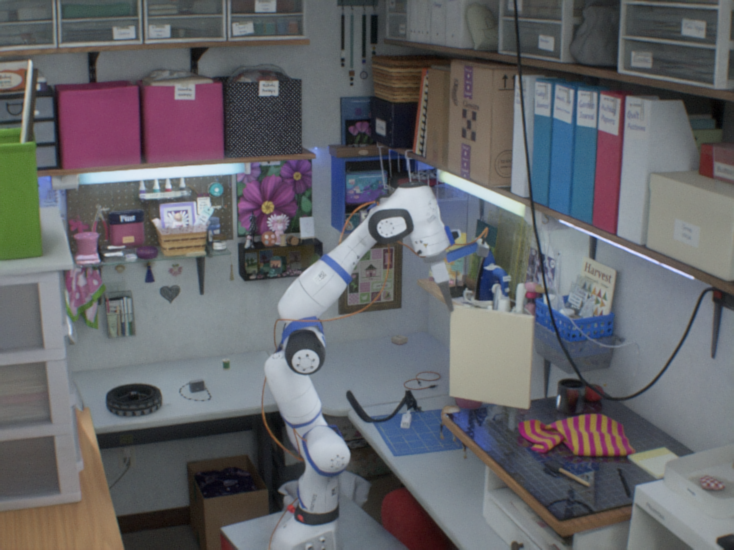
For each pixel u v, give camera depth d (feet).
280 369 8.367
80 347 11.803
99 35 10.069
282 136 10.995
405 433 10.288
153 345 12.127
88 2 10.689
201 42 10.378
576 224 7.873
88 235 11.061
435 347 12.794
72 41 9.979
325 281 8.031
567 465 7.851
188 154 10.683
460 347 8.250
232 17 11.313
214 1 10.447
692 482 6.822
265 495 11.974
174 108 10.486
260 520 9.638
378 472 12.393
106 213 11.396
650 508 6.667
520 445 8.213
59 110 10.110
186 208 11.603
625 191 7.217
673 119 6.920
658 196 6.841
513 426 8.577
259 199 12.026
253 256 12.242
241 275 12.106
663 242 6.839
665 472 6.788
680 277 8.123
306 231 12.132
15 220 6.952
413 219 7.859
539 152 8.365
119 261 11.687
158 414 10.685
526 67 8.860
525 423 8.392
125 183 11.368
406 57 11.685
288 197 12.149
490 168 9.018
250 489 12.178
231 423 12.519
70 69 10.866
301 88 10.958
